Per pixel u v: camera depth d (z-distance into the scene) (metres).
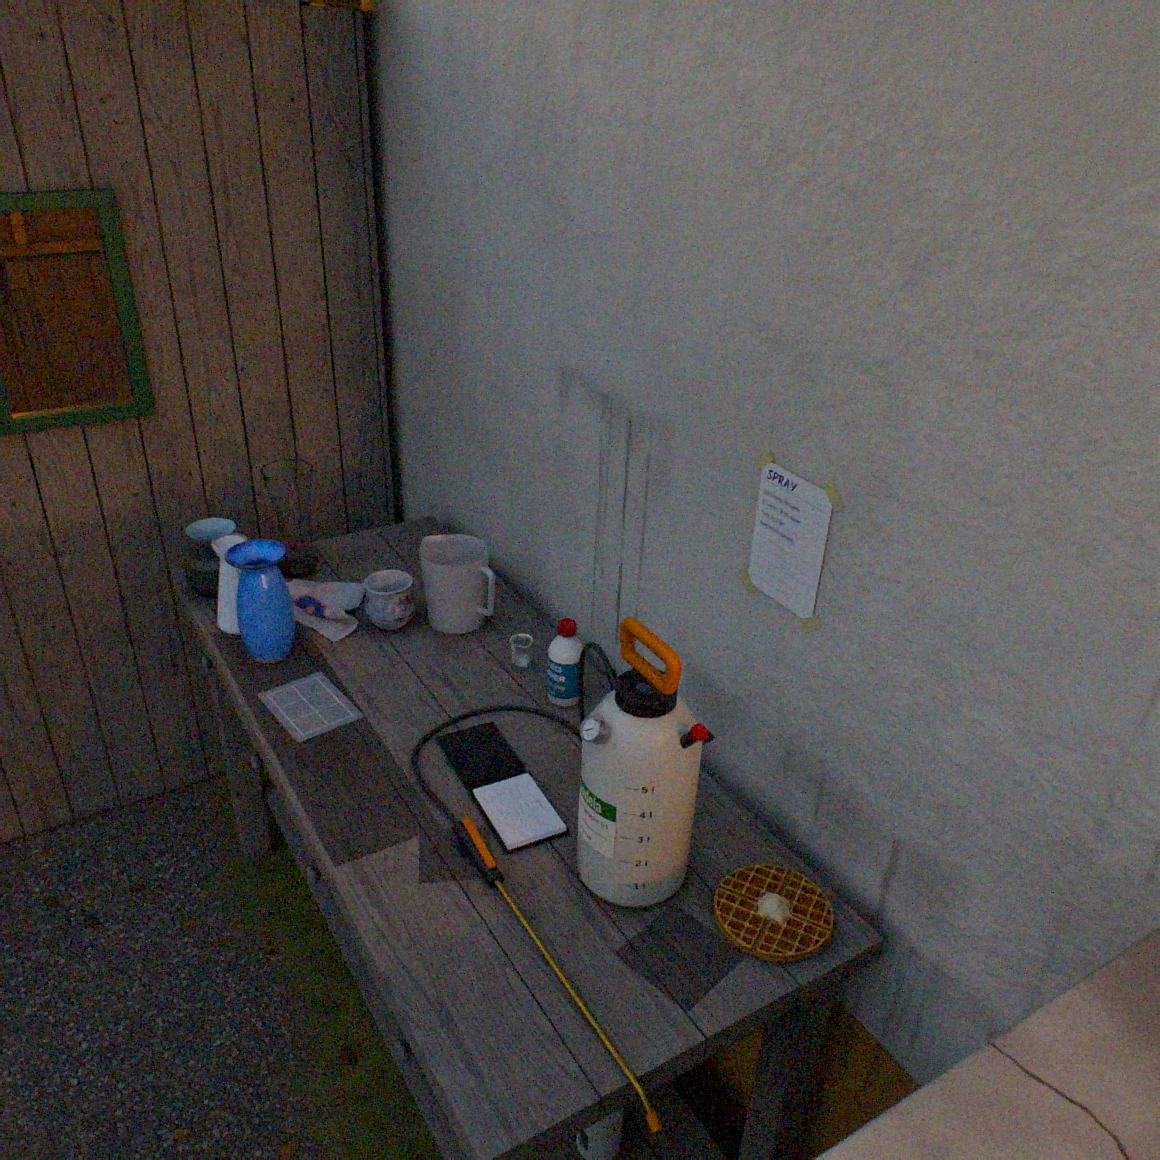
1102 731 1.114
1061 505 1.090
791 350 1.389
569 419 1.960
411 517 2.866
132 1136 2.040
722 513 1.612
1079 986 0.912
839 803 1.535
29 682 2.538
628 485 1.833
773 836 1.645
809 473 1.417
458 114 2.050
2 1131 2.039
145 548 2.541
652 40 1.482
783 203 1.335
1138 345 0.977
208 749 2.908
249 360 2.465
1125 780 1.104
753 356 1.459
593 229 1.732
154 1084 2.139
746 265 1.425
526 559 2.279
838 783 1.525
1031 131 1.018
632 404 1.759
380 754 1.786
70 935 2.467
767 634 1.587
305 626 2.140
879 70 1.156
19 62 1.971
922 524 1.263
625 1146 1.839
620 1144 1.842
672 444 1.684
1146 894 1.116
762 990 1.383
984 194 1.080
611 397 1.811
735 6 1.324
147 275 2.261
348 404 2.657
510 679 1.999
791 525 1.472
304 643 2.083
